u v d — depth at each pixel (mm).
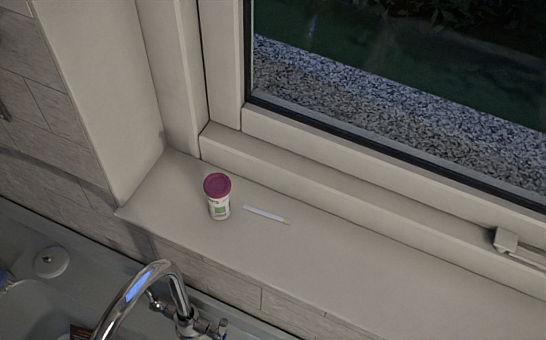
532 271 636
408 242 707
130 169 707
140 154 718
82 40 507
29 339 1041
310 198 731
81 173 687
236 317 845
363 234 719
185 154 787
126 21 565
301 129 678
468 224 669
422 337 638
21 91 570
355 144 667
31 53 494
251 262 688
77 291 920
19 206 947
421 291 674
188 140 754
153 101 694
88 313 940
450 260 696
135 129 677
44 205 887
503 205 622
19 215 953
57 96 541
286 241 708
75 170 688
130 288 560
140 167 733
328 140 670
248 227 719
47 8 446
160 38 598
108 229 831
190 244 700
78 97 536
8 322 956
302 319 756
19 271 937
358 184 698
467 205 642
